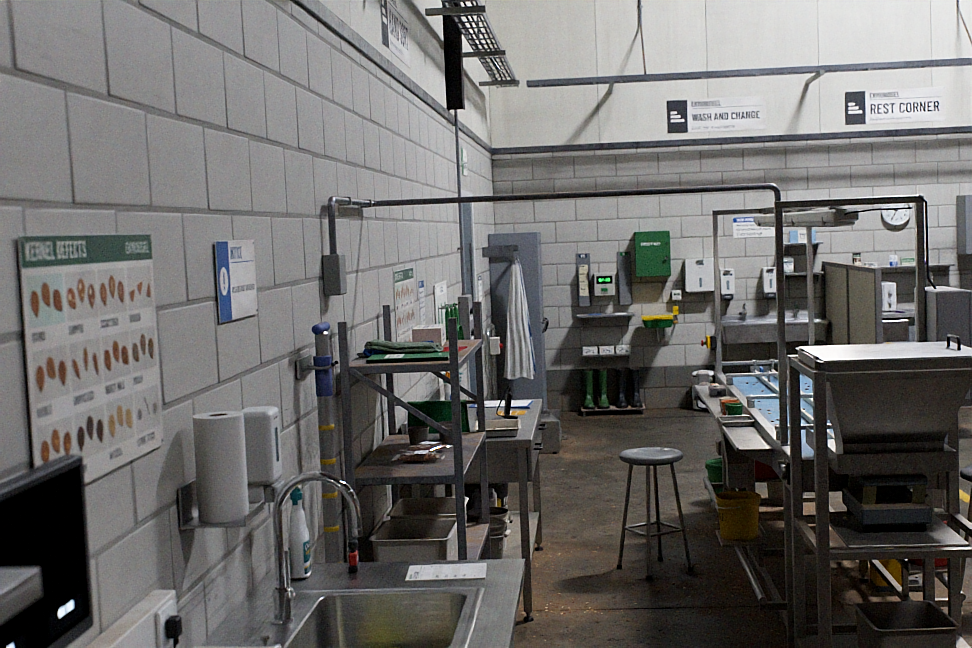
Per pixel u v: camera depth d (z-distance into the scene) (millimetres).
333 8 4754
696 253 12561
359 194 5164
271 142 3746
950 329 4955
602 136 12540
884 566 6191
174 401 2794
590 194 5174
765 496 8463
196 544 2905
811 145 12402
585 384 12576
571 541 7464
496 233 12591
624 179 12558
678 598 6237
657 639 5633
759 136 12417
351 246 4951
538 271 11749
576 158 12576
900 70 12284
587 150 12562
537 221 12651
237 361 3295
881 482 4479
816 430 4275
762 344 12582
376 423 5372
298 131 4100
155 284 2694
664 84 12457
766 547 7140
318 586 3349
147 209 2666
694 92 12442
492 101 12592
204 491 2803
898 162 12352
